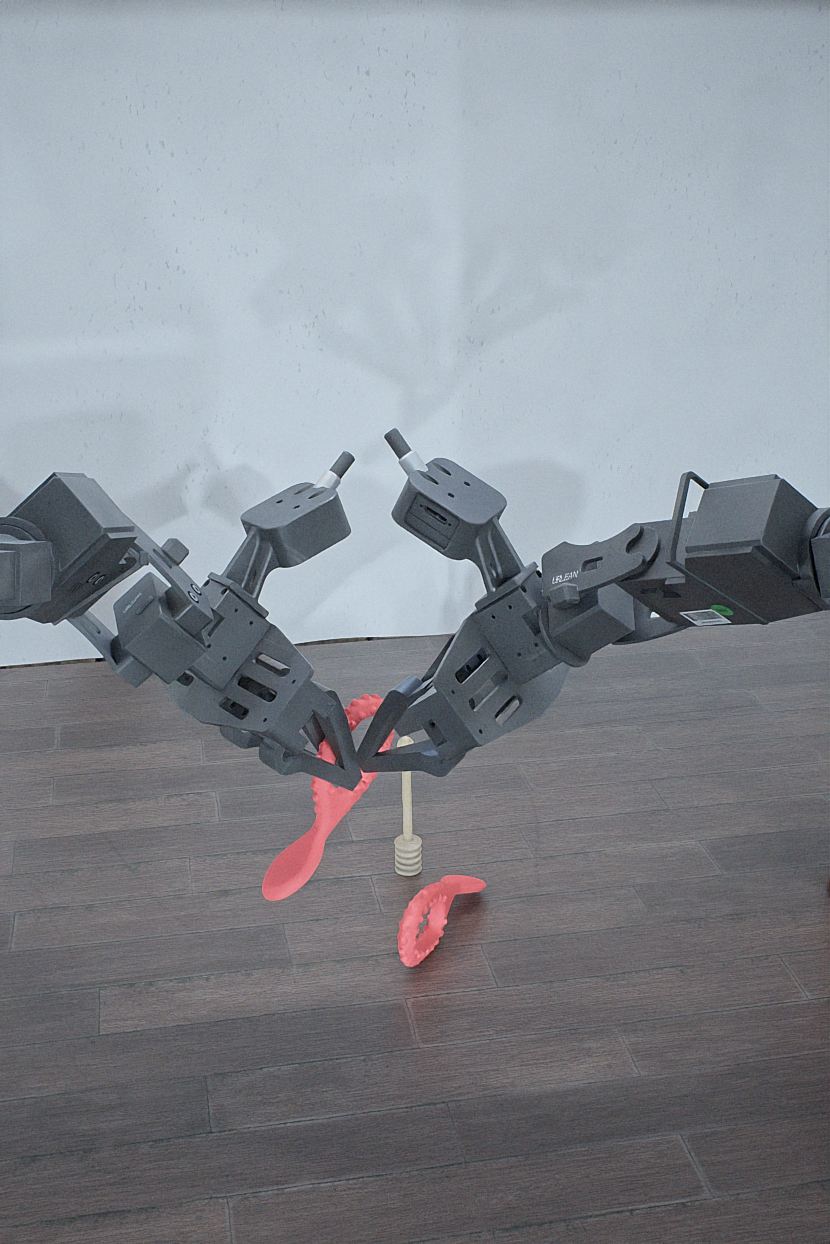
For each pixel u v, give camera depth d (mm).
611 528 1538
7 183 1315
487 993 976
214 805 1213
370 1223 790
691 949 1021
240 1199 807
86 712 1378
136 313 1376
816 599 655
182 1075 902
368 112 1351
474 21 1336
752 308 1485
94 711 1380
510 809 1204
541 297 1441
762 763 1275
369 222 1387
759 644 1518
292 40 1313
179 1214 797
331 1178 821
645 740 1317
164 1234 784
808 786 1237
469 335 1440
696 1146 843
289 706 761
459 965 1005
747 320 1489
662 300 1460
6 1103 880
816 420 1539
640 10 1356
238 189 1347
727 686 1423
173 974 998
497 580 782
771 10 1382
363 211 1383
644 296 1454
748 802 1212
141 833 1172
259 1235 783
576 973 996
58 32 1280
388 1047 926
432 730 783
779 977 991
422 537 772
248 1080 898
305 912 1066
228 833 1171
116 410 1407
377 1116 867
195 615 763
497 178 1392
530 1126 859
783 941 1029
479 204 1397
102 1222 792
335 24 1318
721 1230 784
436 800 1218
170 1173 825
